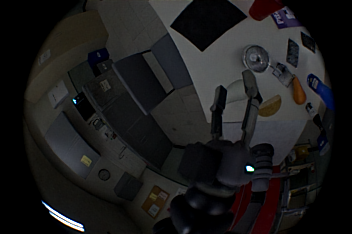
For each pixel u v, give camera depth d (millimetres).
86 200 645
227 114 405
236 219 501
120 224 723
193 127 1763
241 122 411
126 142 1469
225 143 64
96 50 1008
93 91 963
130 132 1588
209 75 320
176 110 1641
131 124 1612
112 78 1216
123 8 428
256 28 103
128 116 1563
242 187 814
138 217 1176
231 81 293
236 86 244
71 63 618
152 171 2233
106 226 428
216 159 54
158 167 2105
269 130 337
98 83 1017
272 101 222
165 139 2365
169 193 1558
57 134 520
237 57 219
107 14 459
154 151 2046
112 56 1272
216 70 292
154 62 1118
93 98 996
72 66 709
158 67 1158
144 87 572
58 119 552
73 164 712
